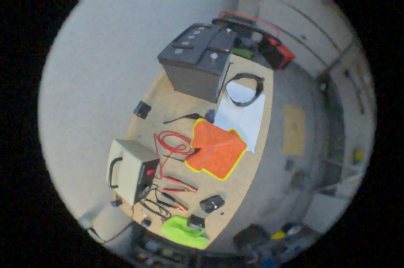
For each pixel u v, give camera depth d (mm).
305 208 539
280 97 1317
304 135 1093
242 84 392
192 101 366
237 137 293
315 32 613
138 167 176
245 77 395
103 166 195
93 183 118
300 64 1615
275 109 1249
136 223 359
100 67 137
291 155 1013
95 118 165
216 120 342
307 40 944
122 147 190
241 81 397
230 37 226
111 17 75
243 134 325
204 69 202
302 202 641
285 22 964
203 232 185
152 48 303
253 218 715
